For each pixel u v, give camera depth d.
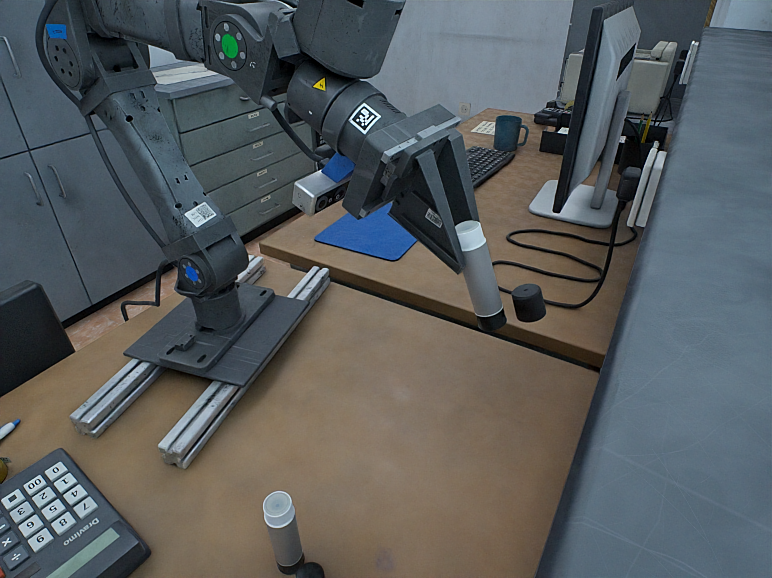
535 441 0.563
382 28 0.345
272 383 0.641
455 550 0.456
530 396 0.622
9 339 0.620
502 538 0.466
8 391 0.632
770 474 0.056
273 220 2.655
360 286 0.878
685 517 0.052
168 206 0.564
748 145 0.164
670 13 2.090
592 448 0.061
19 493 0.481
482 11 2.932
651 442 0.060
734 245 0.104
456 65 3.176
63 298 1.828
